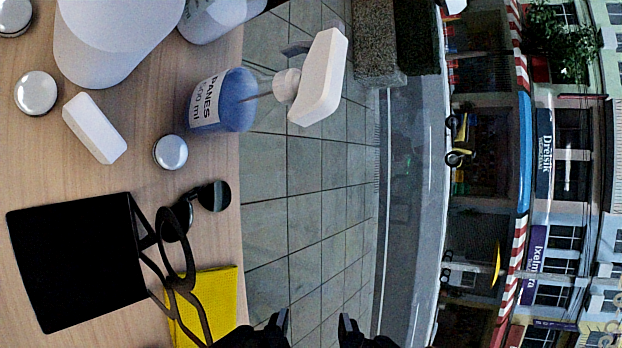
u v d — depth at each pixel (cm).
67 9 10.7
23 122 15.3
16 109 14.6
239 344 13.9
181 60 29.8
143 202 27.2
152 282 27.8
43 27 15.2
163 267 29.2
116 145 19.0
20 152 15.3
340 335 18.6
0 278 13.2
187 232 31.8
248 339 14.9
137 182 26.5
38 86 15.0
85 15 11.7
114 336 22.7
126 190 25.3
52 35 16.2
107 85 21.1
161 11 15.7
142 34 15.2
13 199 14.9
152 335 27.0
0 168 13.7
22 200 15.6
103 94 22.2
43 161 17.4
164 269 29.3
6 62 13.0
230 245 38.5
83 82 18.5
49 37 16.0
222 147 36.7
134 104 25.4
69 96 19.0
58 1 10.0
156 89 27.5
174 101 29.7
